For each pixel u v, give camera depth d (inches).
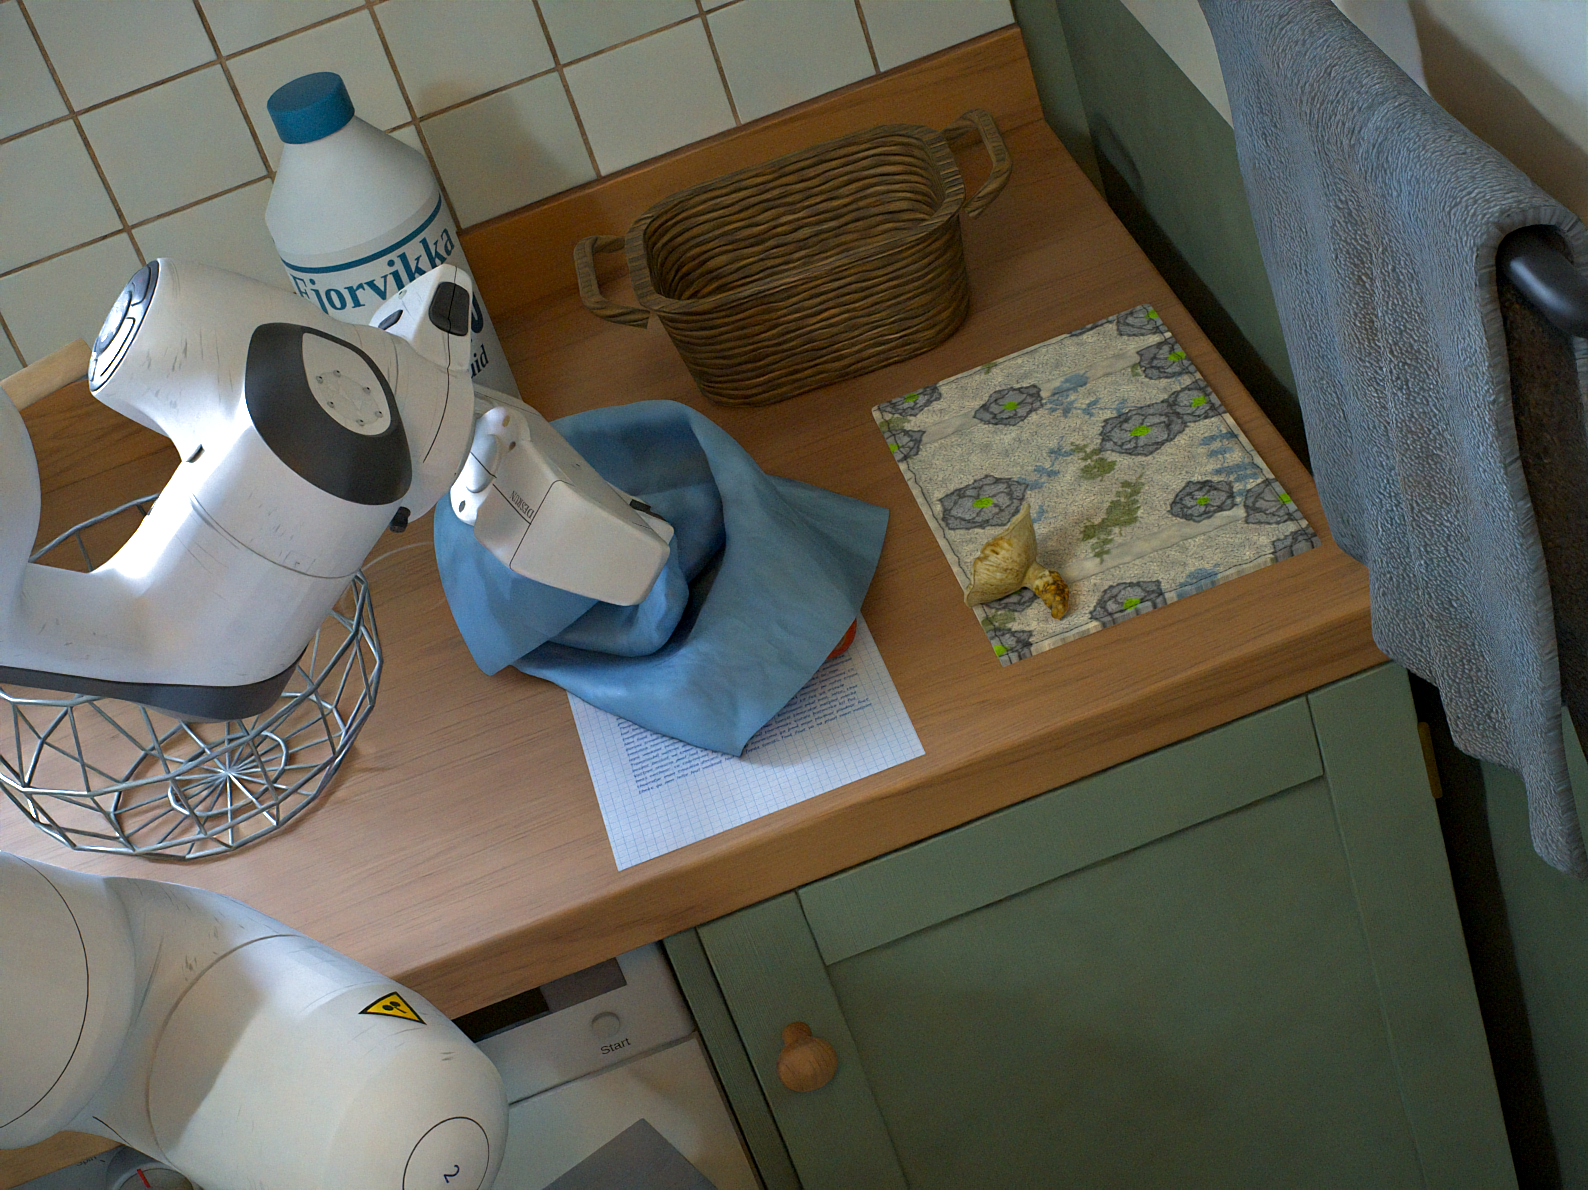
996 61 79.91
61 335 78.27
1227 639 60.94
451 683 67.60
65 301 77.82
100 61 74.77
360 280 71.06
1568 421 43.72
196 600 54.31
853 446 70.73
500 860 61.93
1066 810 61.74
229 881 64.01
